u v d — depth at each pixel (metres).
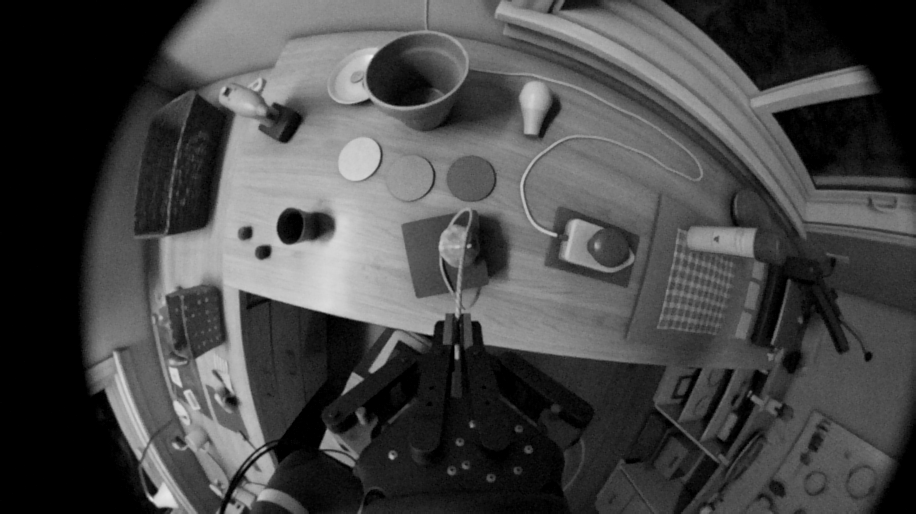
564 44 0.295
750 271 0.576
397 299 0.416
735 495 1.000
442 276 0.362
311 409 1.275
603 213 0.447
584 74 0.377
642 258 0.484
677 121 0.411
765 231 0.285
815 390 0.725
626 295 0.495
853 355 0.502
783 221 0.522
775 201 0.457
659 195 0.461
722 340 0.587
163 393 0.350
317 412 1.287
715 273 0.522
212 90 0.244
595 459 1.793
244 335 0.467
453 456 0.084
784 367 0.825
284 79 0.262
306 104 0.296
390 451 0.080
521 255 0.438
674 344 0.541
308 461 0.340
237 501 0.459
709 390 1.395
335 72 0.276
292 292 0.373
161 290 0.330
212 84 0.235
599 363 1.555
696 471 1.438
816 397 0.703
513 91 0.367
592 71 0.360
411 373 0.124
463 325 0.160
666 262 0.484
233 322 0.439
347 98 0.305
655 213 0.468
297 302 0.379
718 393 1.440
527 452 0.088
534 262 0.445
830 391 0.613
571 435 0.103
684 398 1.700
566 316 0.479
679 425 1.364
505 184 0.406
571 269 0.455
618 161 0.429
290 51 0.242
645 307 0.497
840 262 0.448
